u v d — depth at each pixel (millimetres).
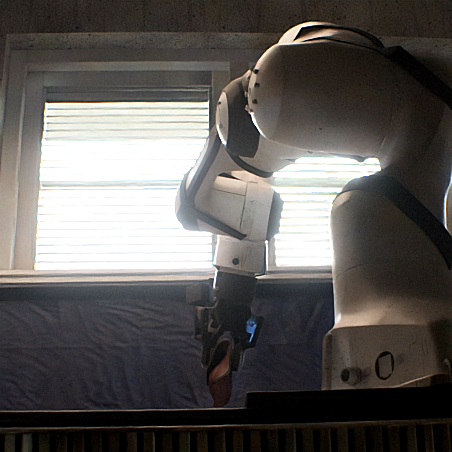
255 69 967
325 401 756
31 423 748
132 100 2634
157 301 2158
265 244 1776
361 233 909
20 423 747
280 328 2155
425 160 936
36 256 2428
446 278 906
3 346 2096
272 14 2605
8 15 2534
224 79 2652
